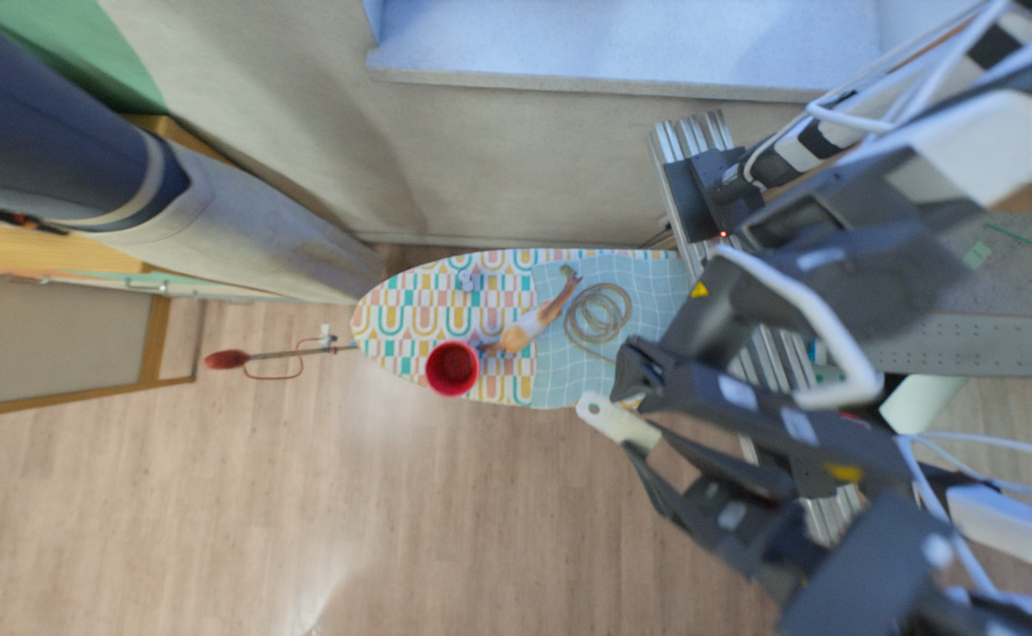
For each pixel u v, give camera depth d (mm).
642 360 245
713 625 1287
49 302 909
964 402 1400
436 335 518
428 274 529
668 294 528
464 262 532
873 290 122
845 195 160
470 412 1375
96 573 1288
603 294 518
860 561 138
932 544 132
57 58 512
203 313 1414
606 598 1295
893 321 123
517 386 510
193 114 635
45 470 1332
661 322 522
